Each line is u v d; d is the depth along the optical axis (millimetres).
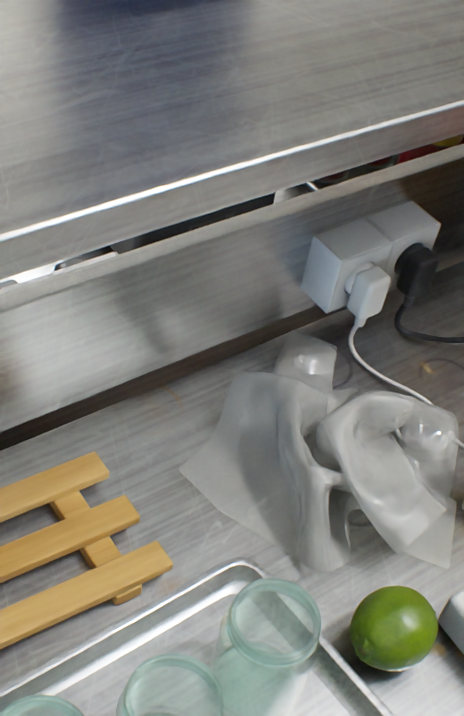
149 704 727
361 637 749
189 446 909
